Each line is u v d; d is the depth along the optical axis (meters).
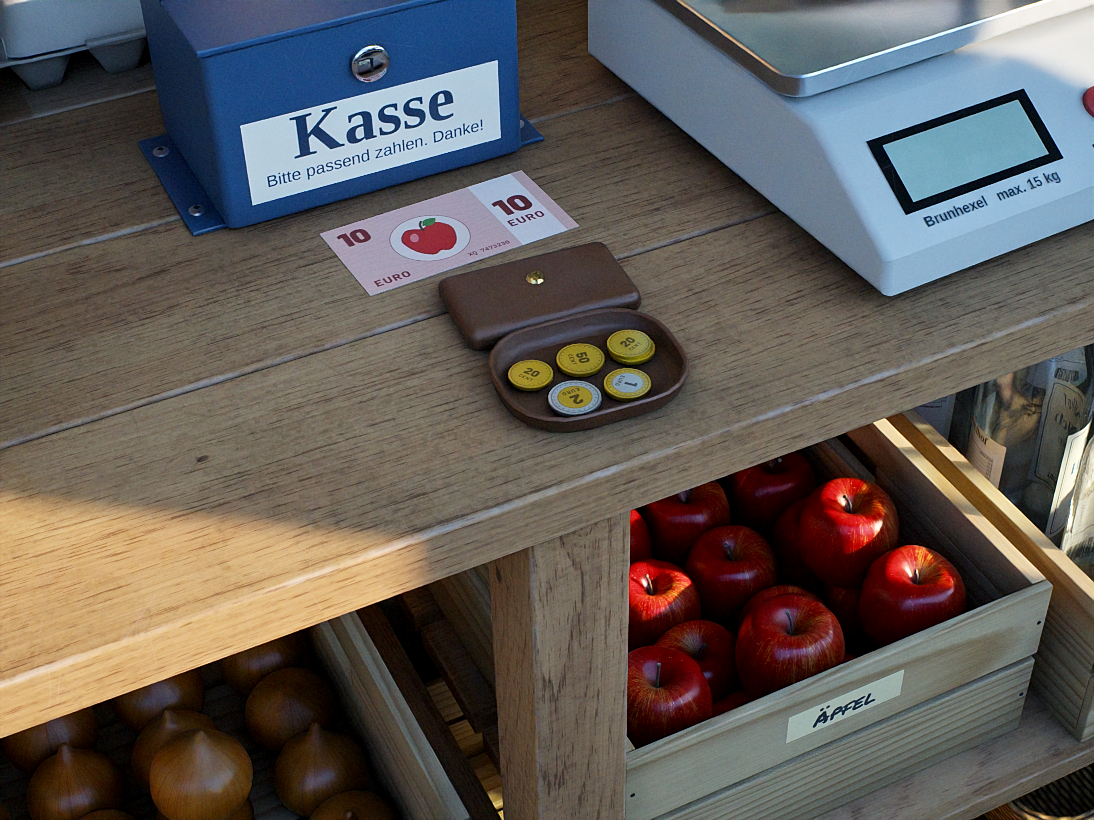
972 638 1.142
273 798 1.198
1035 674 1.260
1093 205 0.907
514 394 0.825
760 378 0.835
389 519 0.763
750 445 0.821
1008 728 1.240
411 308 0.883
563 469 0.786
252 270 0.912
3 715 0.703
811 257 0.912
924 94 0.890
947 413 1.404
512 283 0.875
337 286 0.899
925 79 0.896
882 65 0.883
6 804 1.198
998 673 1.189
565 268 0.884
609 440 0.801
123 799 1.174
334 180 0.944
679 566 1.346
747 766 1.107
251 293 0.896
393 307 0.884
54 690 0.708
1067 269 0.900
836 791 1.179
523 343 0.851
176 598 0.728
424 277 0.903
